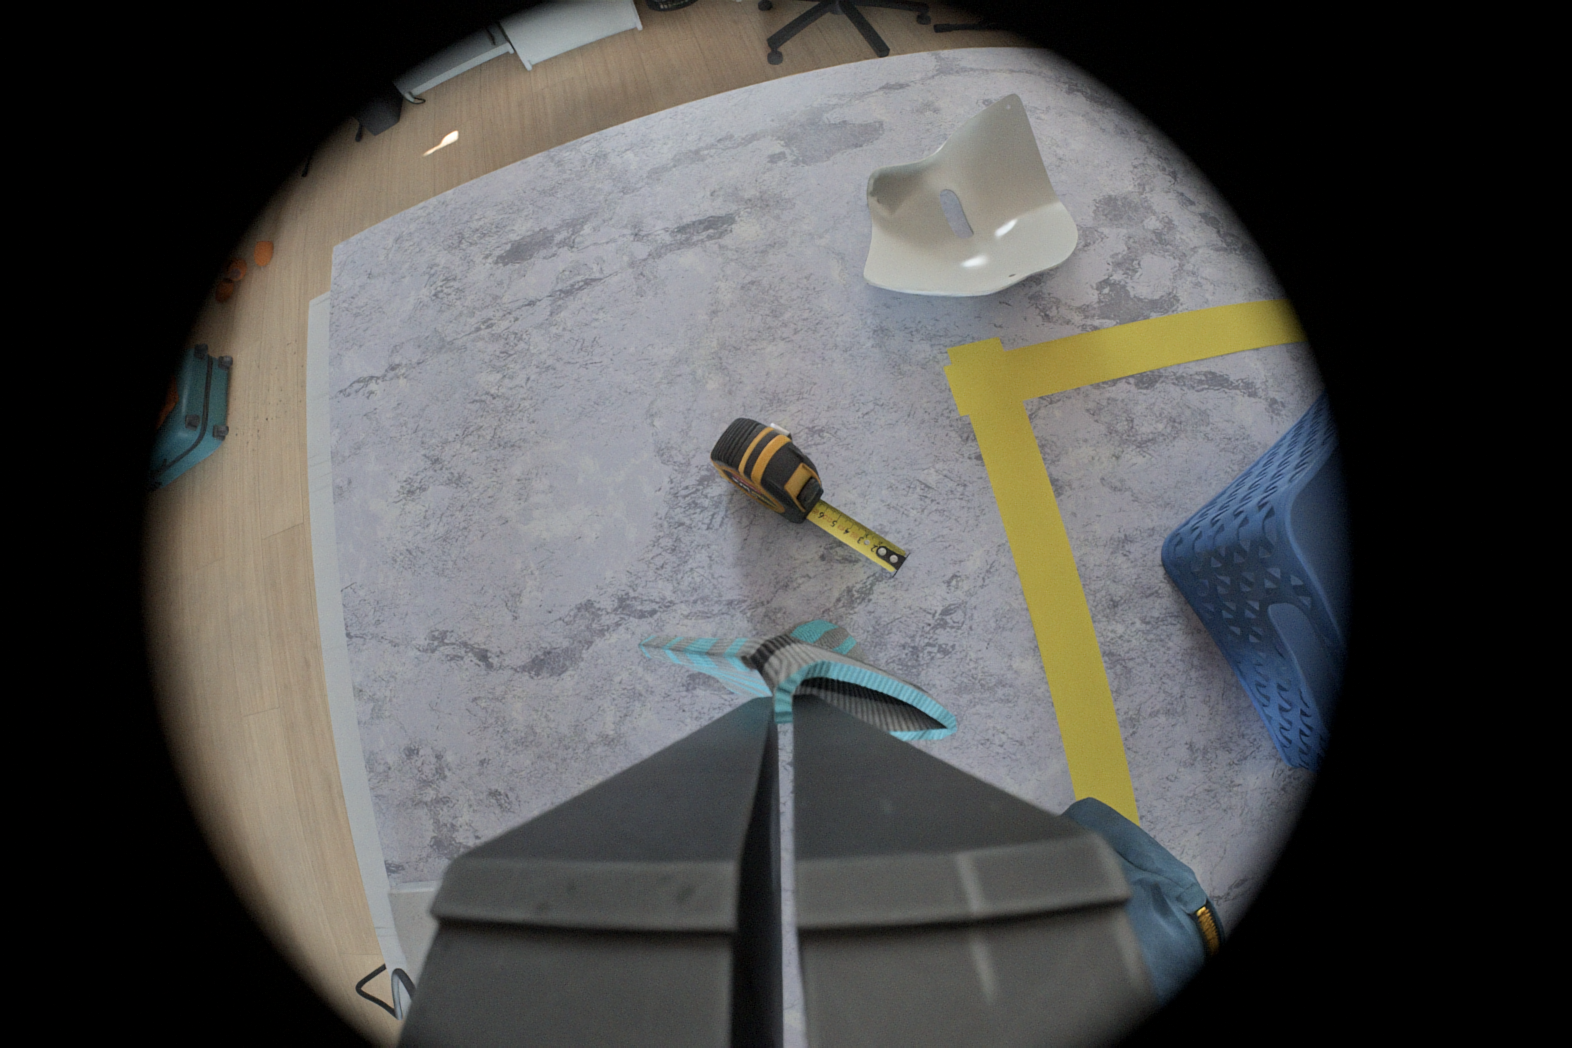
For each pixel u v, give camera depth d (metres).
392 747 0.368
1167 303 0.330
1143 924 0.194
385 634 0.379
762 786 0.070
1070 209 0.347
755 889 0.052
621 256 0.389
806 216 0.372
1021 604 0.323
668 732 0.343
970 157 0.343
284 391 1.522
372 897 0.361
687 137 0.395
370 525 0.392
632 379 0.375
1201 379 0.322
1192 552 0.282
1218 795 0.292
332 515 0.402
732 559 0.350
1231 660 0.295
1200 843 0.290
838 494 0.346
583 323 0.386
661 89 1.461
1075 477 0.327
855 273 0.362
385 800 0.365
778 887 0.089
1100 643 0.314
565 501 0.371
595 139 0.408
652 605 0.354
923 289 0.310
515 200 0.410
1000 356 0.342
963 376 0.344
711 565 0.352
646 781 0.064
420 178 1.552
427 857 0.355
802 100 0.386
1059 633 0.318
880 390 0.350
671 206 0.389
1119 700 0.308
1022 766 0.312
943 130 0.367
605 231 0.394
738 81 1.428
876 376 0.352
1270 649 0.253
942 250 0.353
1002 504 0.331
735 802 0.054
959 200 0.347
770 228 0.375
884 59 0.382
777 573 0.345
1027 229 0.335
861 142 0.374
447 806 0.358
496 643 0.366
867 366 0.353
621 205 0.395
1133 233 0.339
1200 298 0.327
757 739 0.083
